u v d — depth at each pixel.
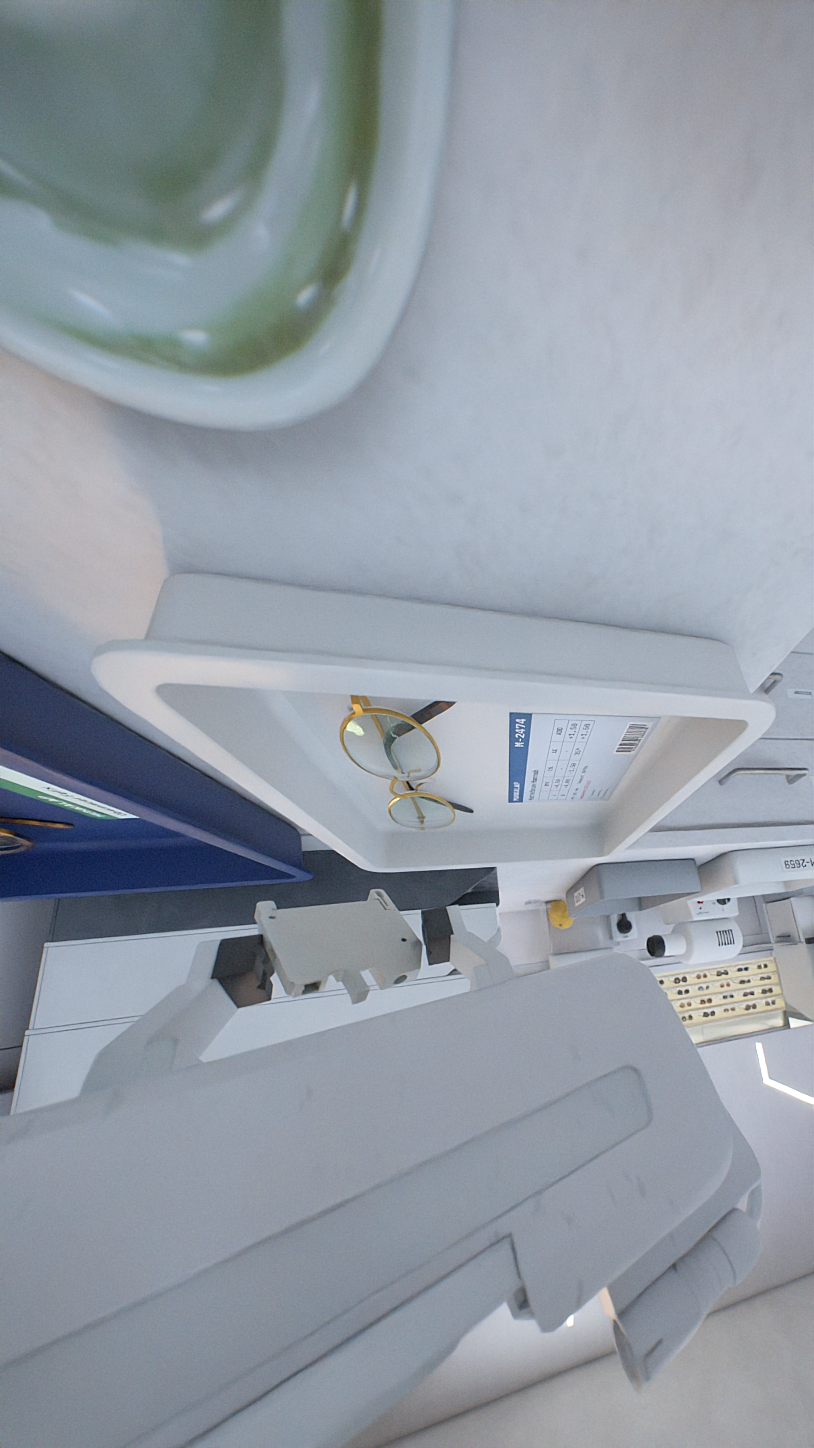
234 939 0.108
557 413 0.077
